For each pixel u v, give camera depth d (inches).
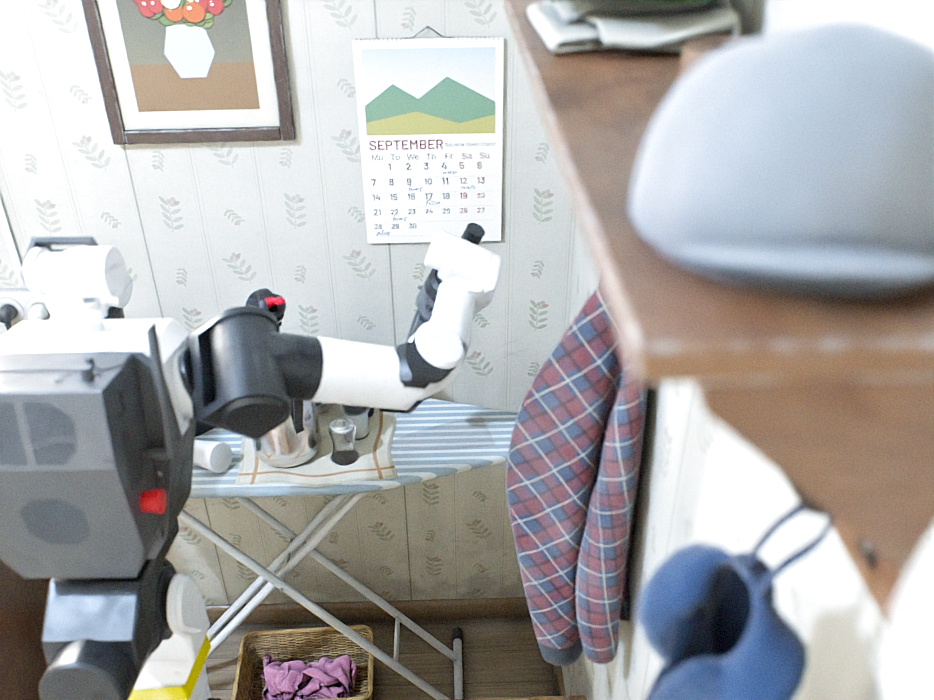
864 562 22.14
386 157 70.65
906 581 18.02
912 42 14.41
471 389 83.93
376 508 91.99
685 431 41.55
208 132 68.74
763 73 14.71
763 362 14.15
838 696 25.34
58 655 44.93
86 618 45.90
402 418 75.84
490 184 72.16
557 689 91.24
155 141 69.01
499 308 79.11
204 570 96.38
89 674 43.90
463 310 54.59
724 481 35.75
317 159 70.98
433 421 75.43
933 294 15.34
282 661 95.27
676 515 43.54
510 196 73.21
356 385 47.59
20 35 64.92
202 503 90.97
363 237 74.89
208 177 71.54
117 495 41.19
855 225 14.55
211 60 66.03
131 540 43.12
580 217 19.40
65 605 46.14
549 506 51.45
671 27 30.23
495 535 94.61
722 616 25.43
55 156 70.16
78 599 46.26
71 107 68.03
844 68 14.09
